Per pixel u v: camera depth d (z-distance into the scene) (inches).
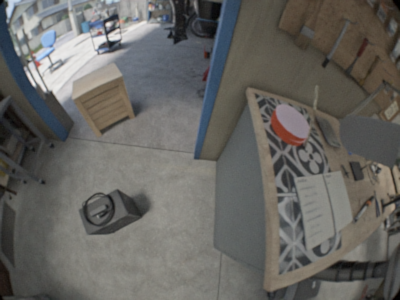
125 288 22.82
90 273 22.45
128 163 42.19
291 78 18.32
